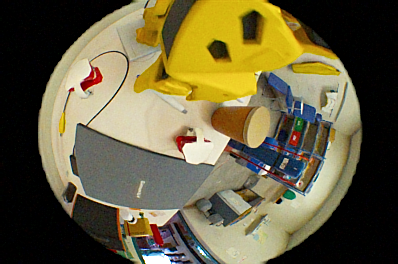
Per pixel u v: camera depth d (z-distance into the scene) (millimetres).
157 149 216
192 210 1452
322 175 792
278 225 867
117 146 152
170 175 235
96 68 77
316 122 1372
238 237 730
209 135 277
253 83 55
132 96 156
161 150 222
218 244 556
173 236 1131
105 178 143
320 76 414
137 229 168
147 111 181
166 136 218
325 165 833
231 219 1110
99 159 131
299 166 498
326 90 486
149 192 218
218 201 1579
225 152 1438
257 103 1502
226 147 1401
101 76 95
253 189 2351
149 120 189
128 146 165
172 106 194
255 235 712
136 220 202
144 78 59
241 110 171
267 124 180
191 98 120
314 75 518
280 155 709
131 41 88
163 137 215
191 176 272
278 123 2372
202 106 238
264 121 169
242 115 161
